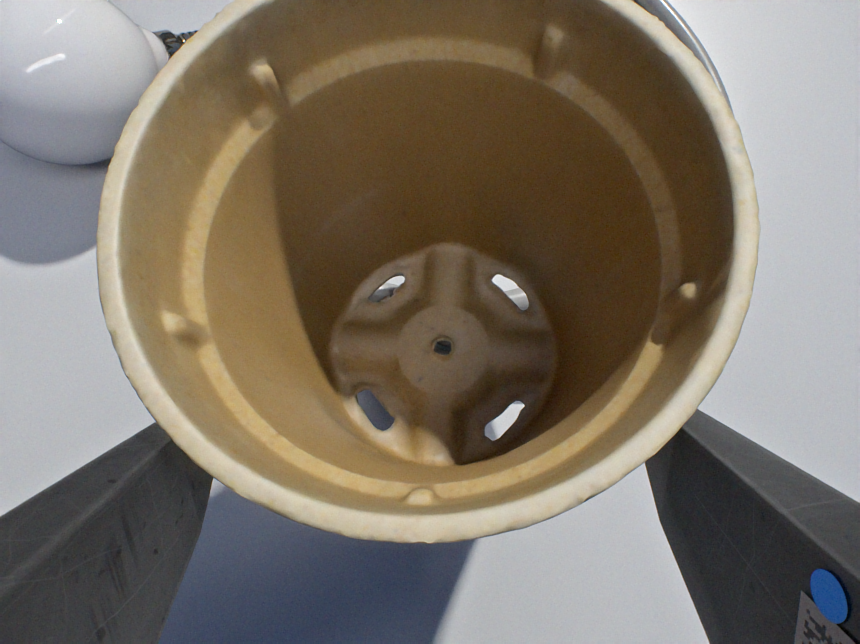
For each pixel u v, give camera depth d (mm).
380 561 190
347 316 178
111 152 200
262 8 107
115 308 91
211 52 106
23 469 191
